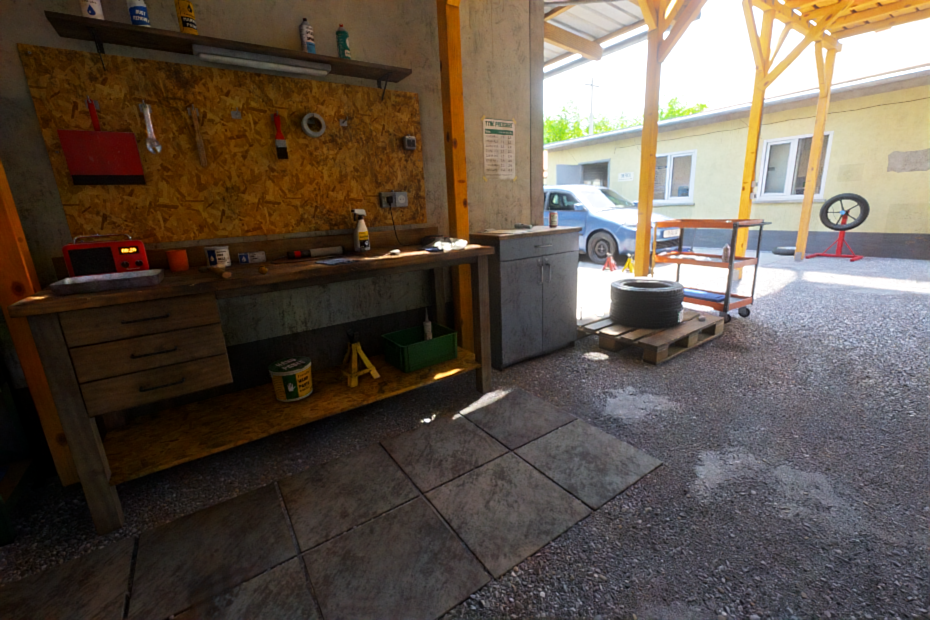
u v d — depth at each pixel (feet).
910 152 19.532
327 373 7.775
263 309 7.318
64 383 4.441
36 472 5.865
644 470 5.563
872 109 20.336
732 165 25.902
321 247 7.617
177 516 5.147
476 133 9.211
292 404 6.586
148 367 4.846
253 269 5.890
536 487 5.332
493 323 8.974
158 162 6.062
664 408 7.190
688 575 4.033
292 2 6.735
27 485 5.910
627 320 10.219
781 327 11.119
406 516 4.938
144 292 4.620
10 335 5.552
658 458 5.846
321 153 7.339
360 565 4.289
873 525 4.511
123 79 5.686
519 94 9.700
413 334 8.592
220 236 6.679
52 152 5.419
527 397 7.792
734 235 10.827
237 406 6.606
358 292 8.283
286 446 6.573
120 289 4.713
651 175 12.209
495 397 7.853
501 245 8.345
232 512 5.141
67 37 5.343
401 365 7.590
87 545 4.746
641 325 10.051
